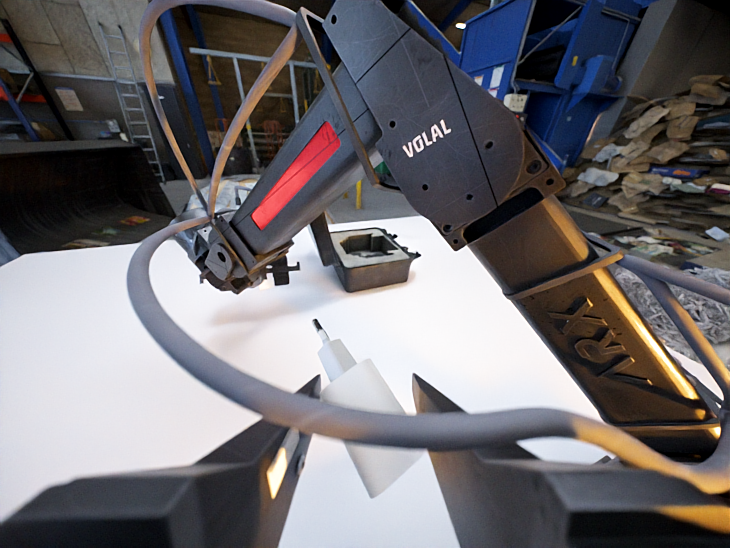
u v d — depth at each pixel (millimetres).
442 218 123
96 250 683
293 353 385
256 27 9314
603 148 4772
